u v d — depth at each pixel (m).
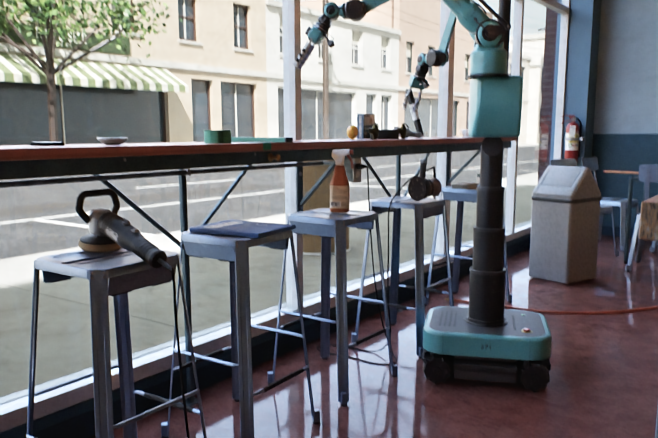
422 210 3.252
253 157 2.565
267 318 3.256
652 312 4.084
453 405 2.709
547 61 6.906
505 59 2.678
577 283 4.859
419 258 3.262
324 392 2.844
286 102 3.290
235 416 2.607
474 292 3.001
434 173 3.422
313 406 2.513
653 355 3.307
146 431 2.479
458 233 4.464
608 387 2.898
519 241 6.083
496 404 2.719
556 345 3.463
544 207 4.873
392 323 3.817
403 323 3.860
